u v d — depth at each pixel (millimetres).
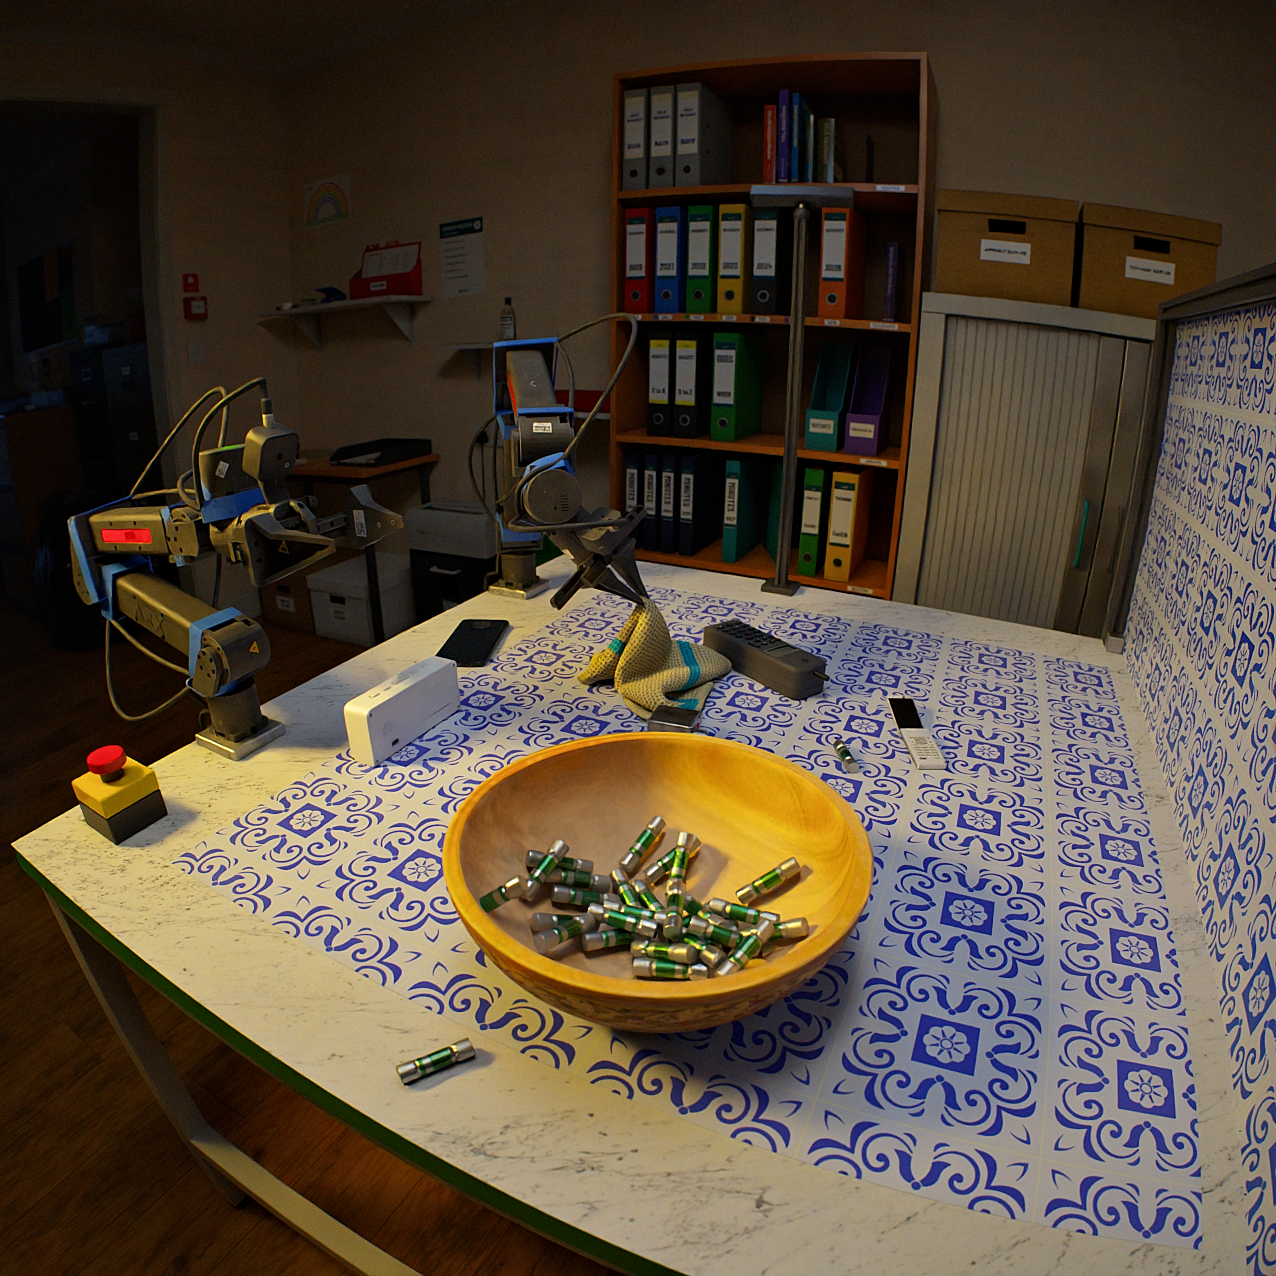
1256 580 582
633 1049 480
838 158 1817
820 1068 462
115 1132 996
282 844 672
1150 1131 382
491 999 517
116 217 3168
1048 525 1730
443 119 2450
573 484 833
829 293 1884
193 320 2649
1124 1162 365
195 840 668
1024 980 521
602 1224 361
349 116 2600
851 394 2155
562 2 2093
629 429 2378
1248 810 518
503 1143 409
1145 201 1651
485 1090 445
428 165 2551
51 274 3329
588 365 2605
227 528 686
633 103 1880
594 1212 368
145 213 2354
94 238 3096
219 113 2414
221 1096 1109
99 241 3129
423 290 2771
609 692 985
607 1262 387
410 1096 436
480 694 975
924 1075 450
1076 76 1584
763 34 1905
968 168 1840
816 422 2052
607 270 2438
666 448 2463
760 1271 333
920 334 1682
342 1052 463
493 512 2614
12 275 3557
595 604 1295
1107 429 1577
